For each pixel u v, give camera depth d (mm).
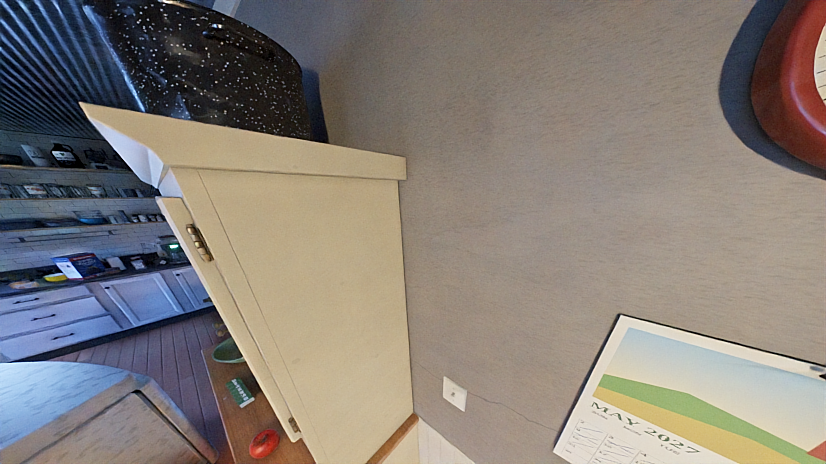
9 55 843
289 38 487
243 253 270
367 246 413
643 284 247
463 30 270
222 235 250
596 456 356
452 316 471
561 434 397
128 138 174
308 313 359
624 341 274
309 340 375
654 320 252
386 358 560
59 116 1492
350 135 472
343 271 388
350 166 317
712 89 176
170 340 2205
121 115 167
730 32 163
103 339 2151
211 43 295
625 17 190
